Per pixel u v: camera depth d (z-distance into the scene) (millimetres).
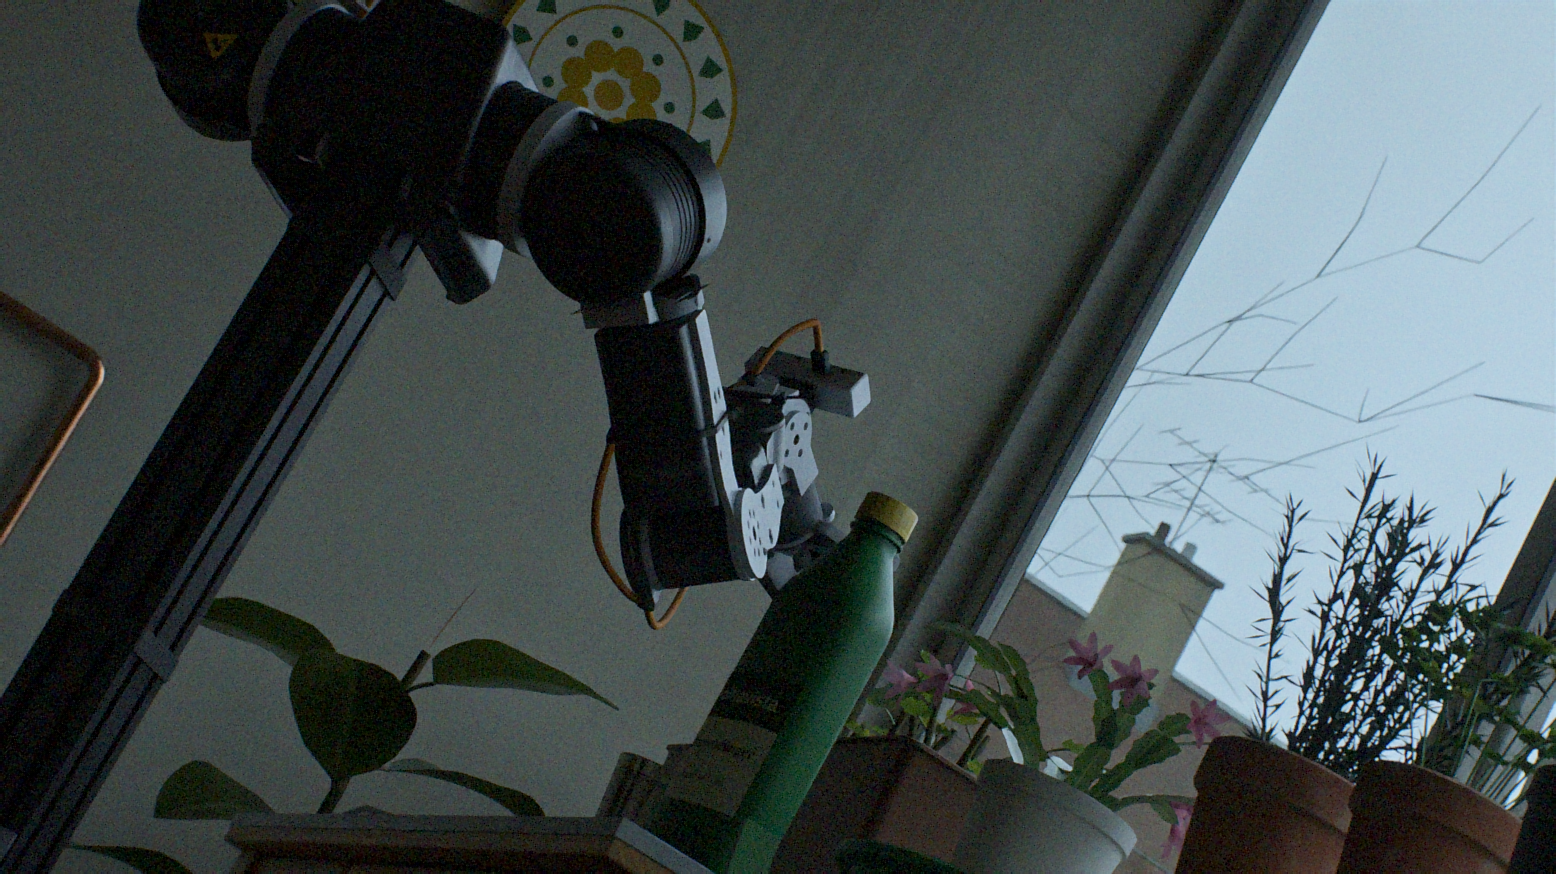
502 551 3704
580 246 2391
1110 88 3995
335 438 3653
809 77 3869
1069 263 3959
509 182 2397
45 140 3576
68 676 2333
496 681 3279
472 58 2424
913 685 2971
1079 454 3856
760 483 2523
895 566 2711
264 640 3345
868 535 2241
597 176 2370
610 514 3748
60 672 2335
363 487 3659
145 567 2352
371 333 2454
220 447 2376
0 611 3521
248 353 2398
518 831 2276
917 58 3915
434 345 3698
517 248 2426
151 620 2339
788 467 2661
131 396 3584
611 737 3728
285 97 2457
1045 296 3945
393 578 3662
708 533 2446
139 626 2335
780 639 2215
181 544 2354
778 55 3858
